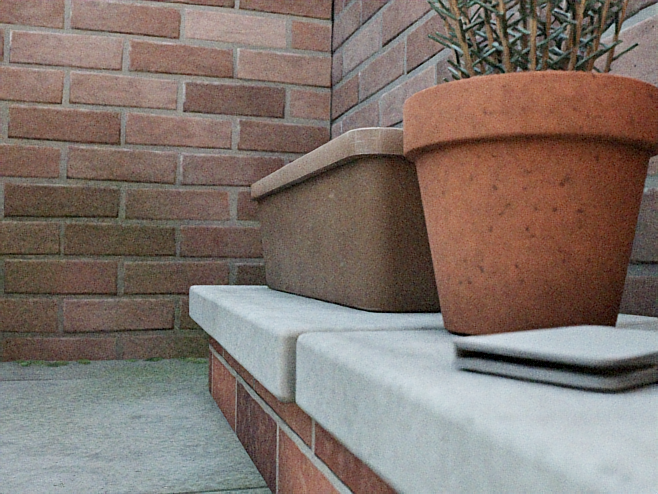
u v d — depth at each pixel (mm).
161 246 1392
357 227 584
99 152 1359
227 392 860
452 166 392
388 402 280
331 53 1543
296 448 516
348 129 1382
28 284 1318
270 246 937
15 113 1314
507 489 192
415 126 409
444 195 402
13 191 1311
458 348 293
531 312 380
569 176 365
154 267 1387
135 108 1382
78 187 1347
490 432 203
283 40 1470
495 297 386
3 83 1308
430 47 1012
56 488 603
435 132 391
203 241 1416
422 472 247
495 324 389
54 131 1334
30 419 855
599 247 377
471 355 299
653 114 375
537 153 365
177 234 1404
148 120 1387
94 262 1354
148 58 1387
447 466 228
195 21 1417
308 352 402
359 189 571
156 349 1388
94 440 765
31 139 1325
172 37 1402
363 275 581
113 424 840
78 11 1349
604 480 154
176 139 1403
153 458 702
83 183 1352
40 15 1330
